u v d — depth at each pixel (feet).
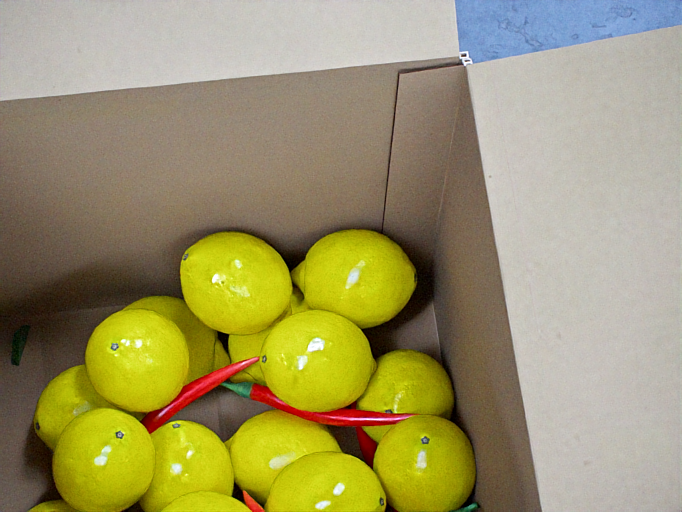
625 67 3.348
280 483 3.775
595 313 3.190
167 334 3.822
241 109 3.480
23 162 3.565
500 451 3.479
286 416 3.951
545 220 3.266
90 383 3.939
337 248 3.929
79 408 3.912
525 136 3.330
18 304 4.166
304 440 3.909
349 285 3.905
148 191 3.744
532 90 3.360
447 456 3.768
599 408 3.129
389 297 3.923
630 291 3.194
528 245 3.254
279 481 3.784
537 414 3.142
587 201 3.266
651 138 3.290
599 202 3.262
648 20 4.576
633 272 3.206
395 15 3.382
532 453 3.122
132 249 3.982
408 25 3.386
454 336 3.953
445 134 3.641
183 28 3.355
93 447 3.720
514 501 3.369
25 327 4.166
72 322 4.209
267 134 3.584
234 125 3.534
